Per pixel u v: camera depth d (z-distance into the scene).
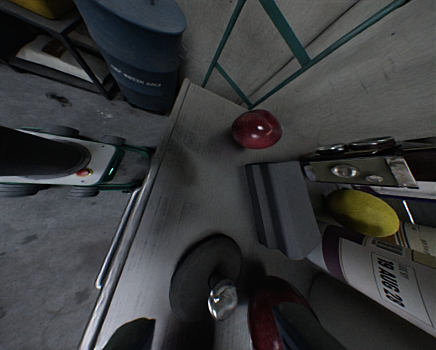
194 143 0.109
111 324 0.060
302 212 0.108
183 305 0.069
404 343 0.088
